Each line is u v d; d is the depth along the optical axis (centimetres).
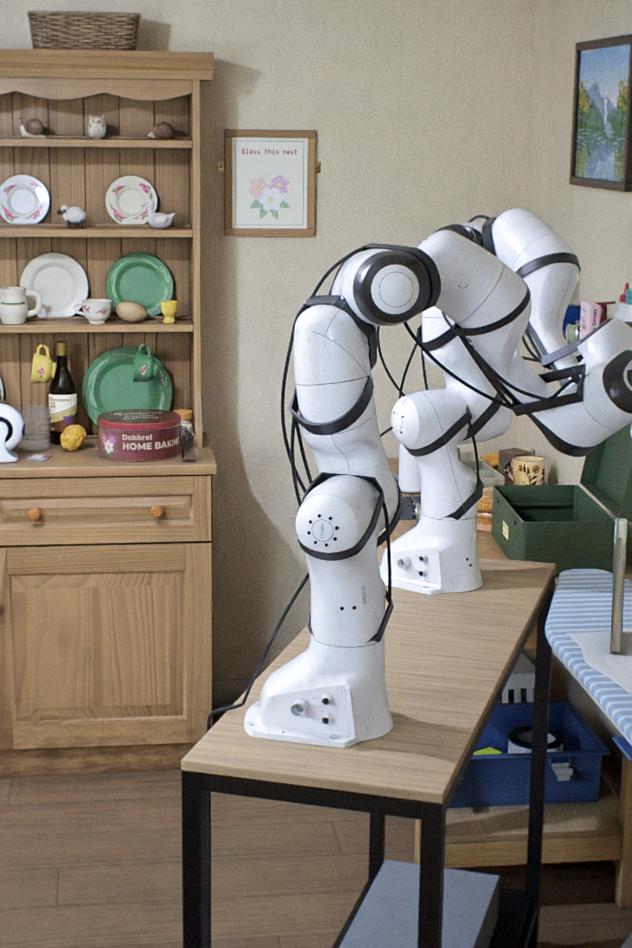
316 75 442.9
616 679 258.1
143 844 391.7
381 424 467.8
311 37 440.4
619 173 372.4
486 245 280.4
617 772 384.2
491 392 299.7
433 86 447.7
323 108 445.1
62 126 433.9
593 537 343.0
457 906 311.1
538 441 450.5
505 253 277.7
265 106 443.0
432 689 250.6
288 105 443.7
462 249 221.6
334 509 216.5
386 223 454.7
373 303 214.4
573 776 369.8
